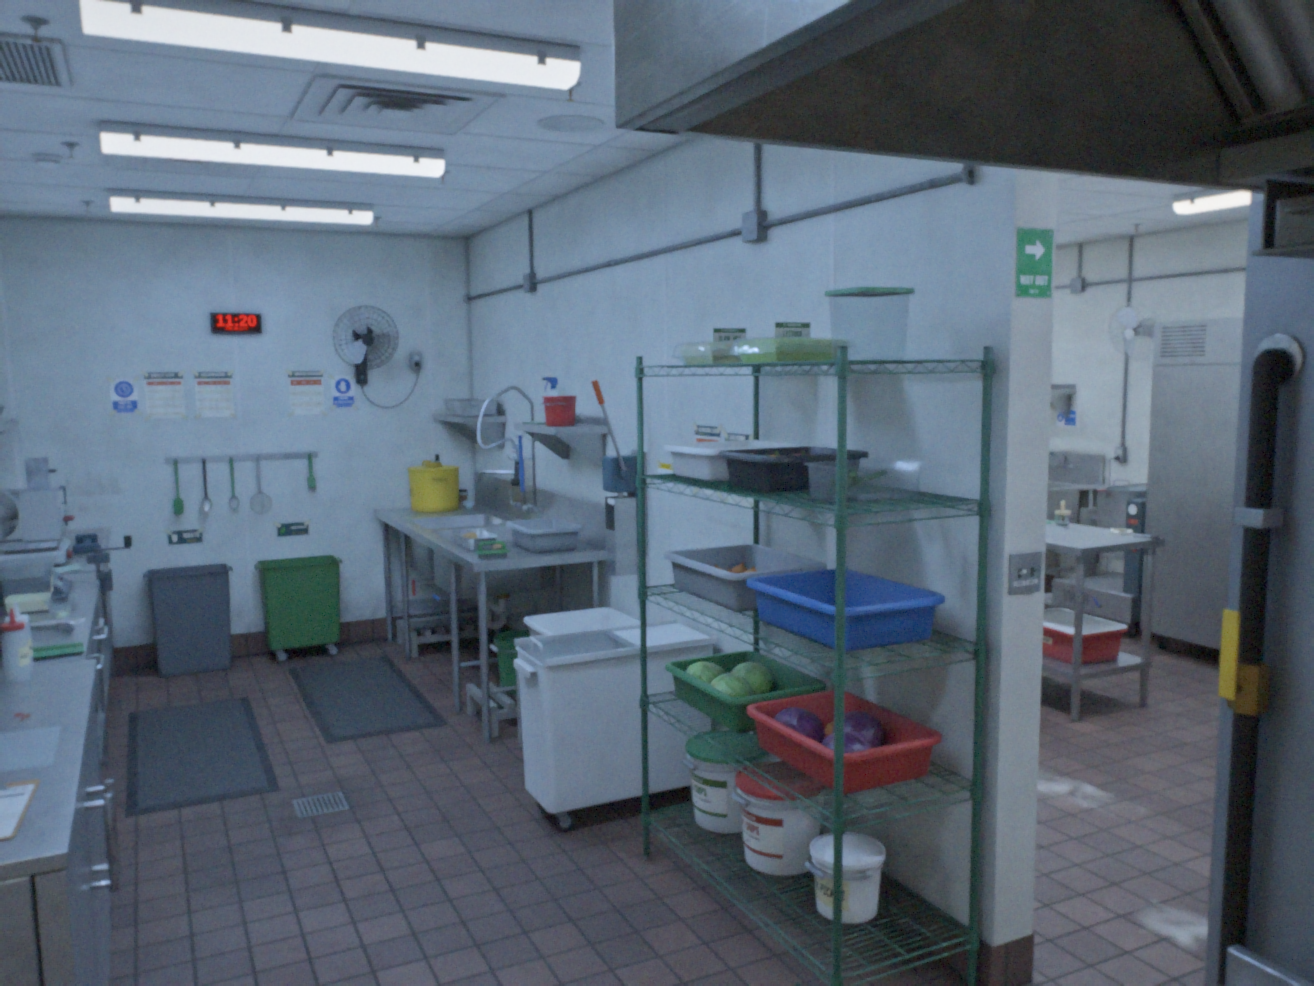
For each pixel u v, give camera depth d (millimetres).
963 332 2907
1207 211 6327
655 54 900
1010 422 2782
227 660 6414
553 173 4880
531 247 5958
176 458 6443
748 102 1025
